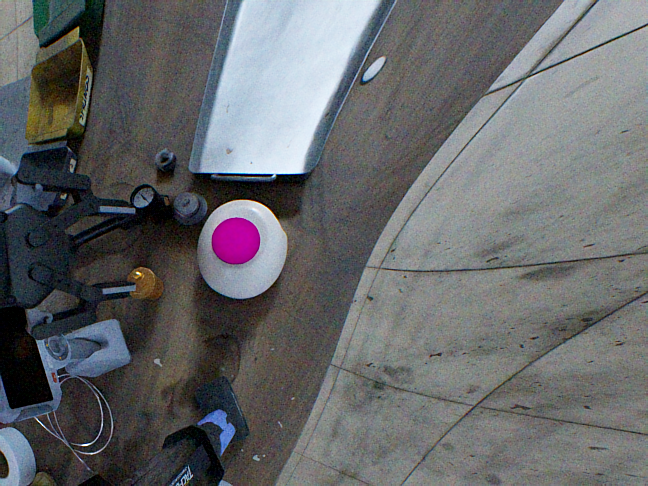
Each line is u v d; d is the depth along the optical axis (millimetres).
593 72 694
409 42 261
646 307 683
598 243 692
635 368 695
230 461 416
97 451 543
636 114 679
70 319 239
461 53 250
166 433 468
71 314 259
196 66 350
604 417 714
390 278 828
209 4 338
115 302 485
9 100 632
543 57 715
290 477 1116
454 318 771
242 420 363
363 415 927
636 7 685
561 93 705
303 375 345
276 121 307
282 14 300
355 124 276
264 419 382
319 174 294
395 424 871
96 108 445
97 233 454
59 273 213
